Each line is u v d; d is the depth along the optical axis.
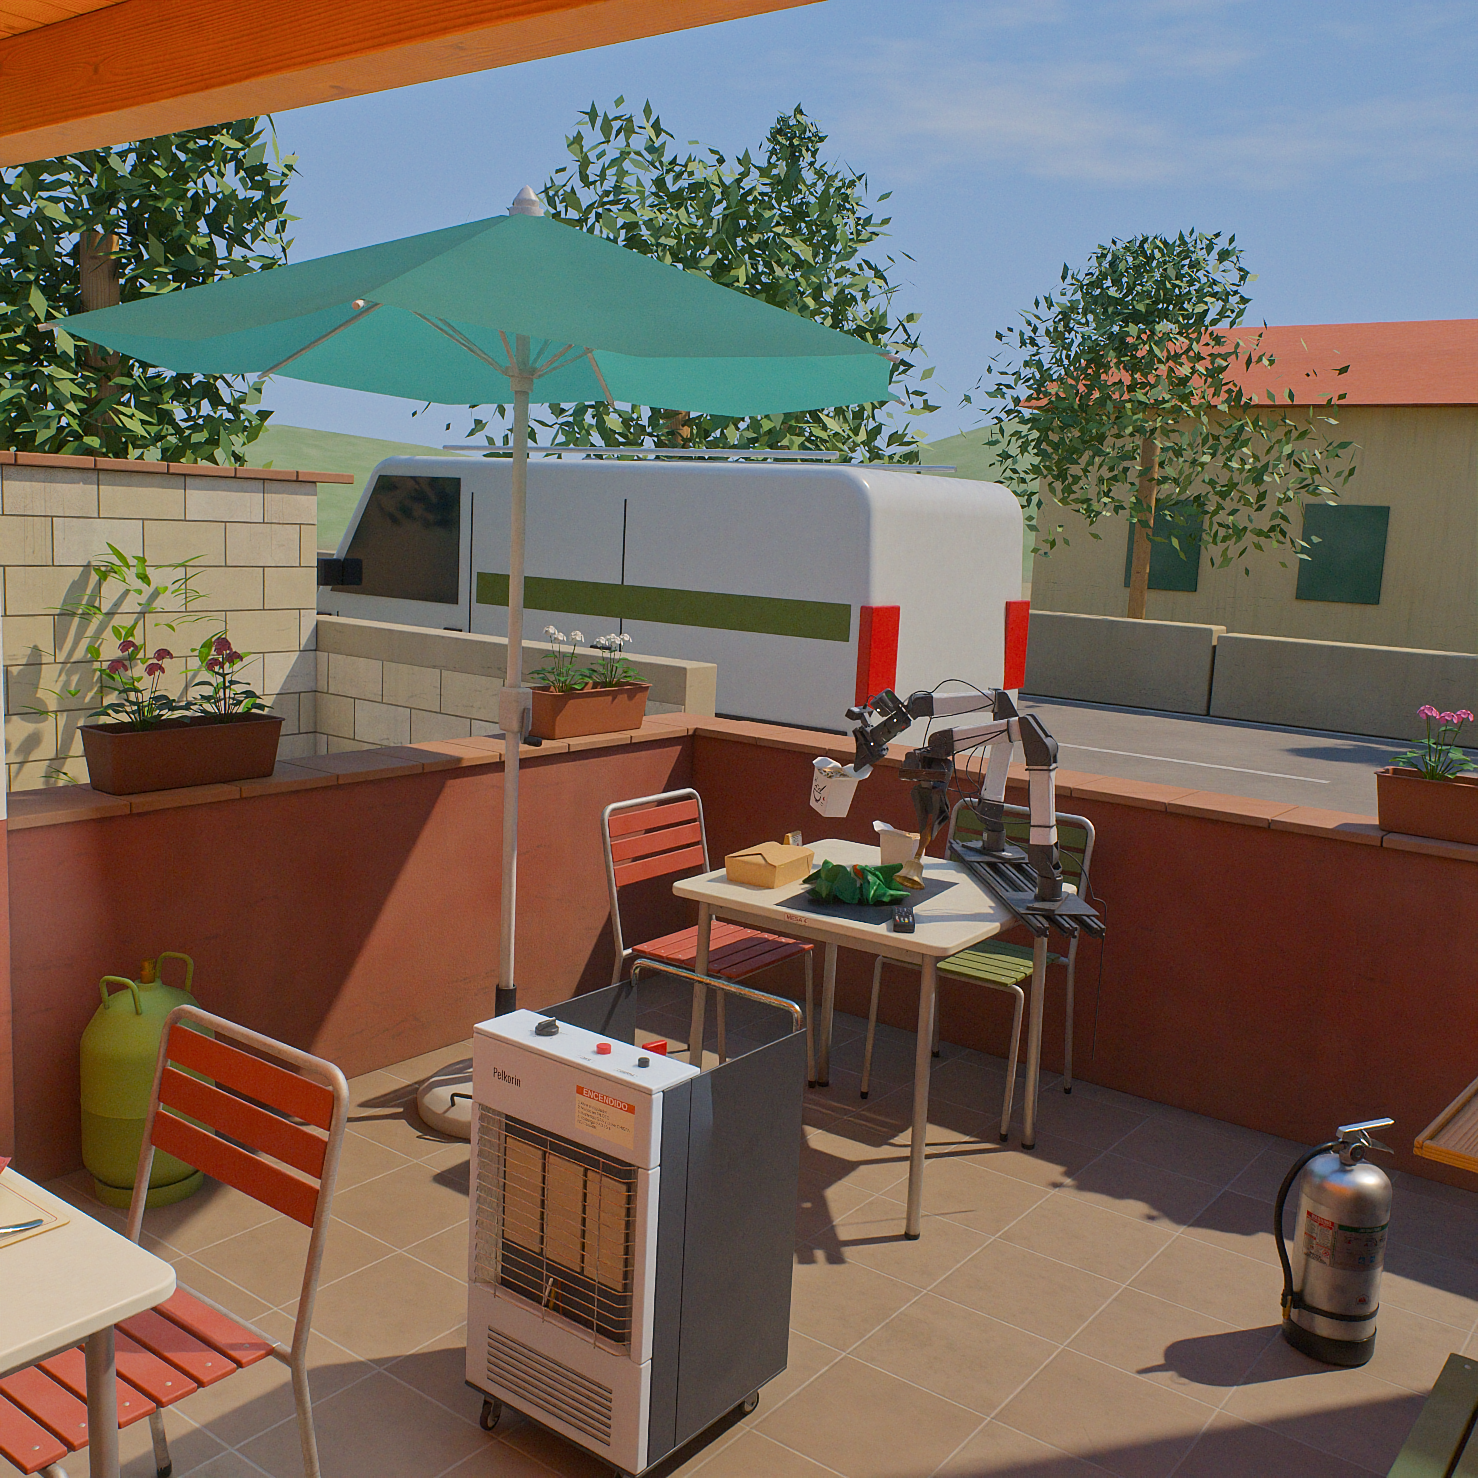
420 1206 3.542
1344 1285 3.019
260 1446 2.621
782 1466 2.637
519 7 1.996
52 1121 3.566
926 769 3.582
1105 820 4.445
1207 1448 2.751
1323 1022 4.107
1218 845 4.242
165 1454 2.516
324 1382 2.820
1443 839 3.931
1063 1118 4.267
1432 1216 3.756
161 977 3.754
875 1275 3.323
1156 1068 4.418
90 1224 1.885
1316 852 4.077
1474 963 3.857
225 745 3.870
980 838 4.547
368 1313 3.066
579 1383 2.514
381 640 6.784
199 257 7.745
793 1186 2.737
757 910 3.605
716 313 3.272
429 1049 4.534
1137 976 4.428
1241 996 4.241
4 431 7.505
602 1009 2.873
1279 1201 3.033
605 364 4.644
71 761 6.159
